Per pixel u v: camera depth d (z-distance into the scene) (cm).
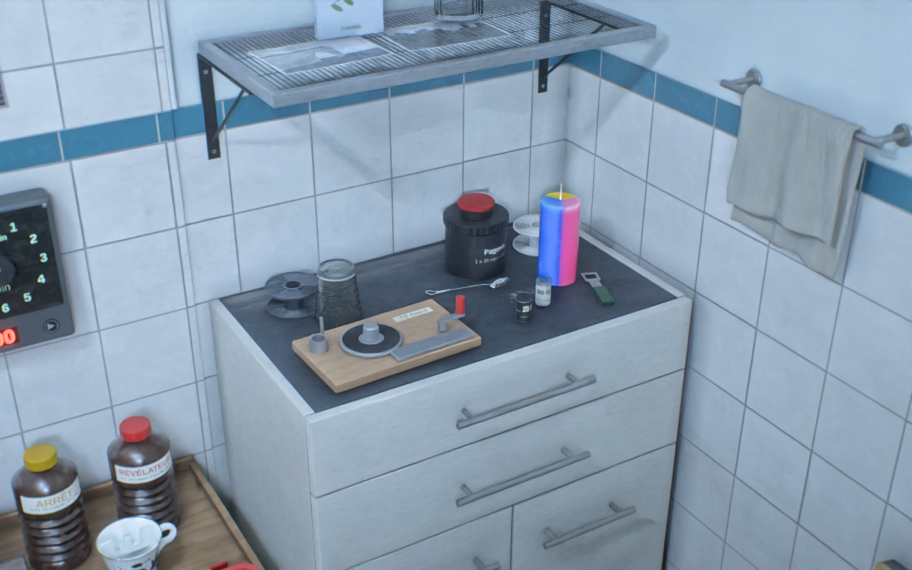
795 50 165.1
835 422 175.8
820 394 177.2
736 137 179.5
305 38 183.1
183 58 176.1
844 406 173.3
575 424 193.3
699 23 181.1
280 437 178.2
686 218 195.0
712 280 193.0
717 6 176.7
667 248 201.5
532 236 208.4
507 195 219.4
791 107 159.6
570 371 187.2
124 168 177.8
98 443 196.1
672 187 196.2
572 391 189.5
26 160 169.5
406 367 174.9
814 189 159.7
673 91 189.8
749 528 200.6
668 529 222.6
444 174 209.8
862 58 155.0
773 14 167.1
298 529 182.0
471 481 186.2
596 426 196.3
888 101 153.0
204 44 174.0
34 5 161.1
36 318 175.4
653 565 222.2
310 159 194.3
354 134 196.6
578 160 218.7
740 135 169.2
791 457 186.5
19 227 168.1
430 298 196.1
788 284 177.4
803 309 175.9
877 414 167.9
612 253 210.8
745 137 168.2
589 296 196.4
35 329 176.1
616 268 205.5
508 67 207.0
